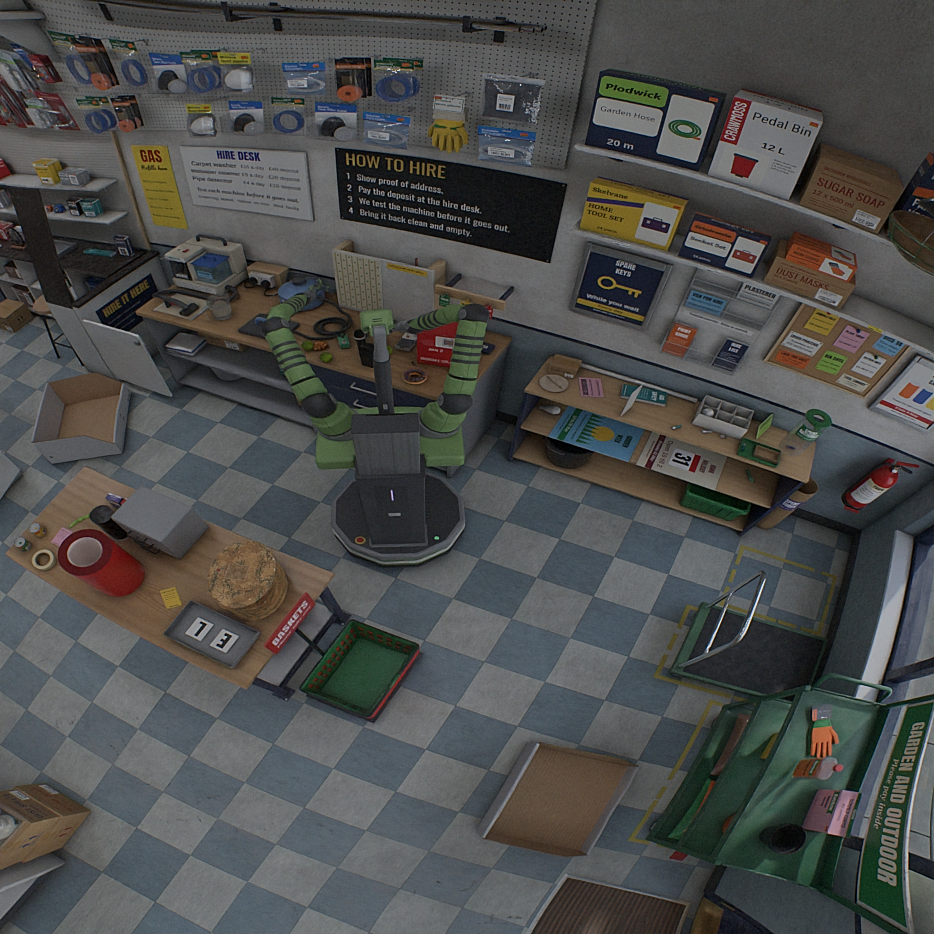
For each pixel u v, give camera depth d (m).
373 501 2.486
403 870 2.144
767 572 3.243
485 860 2.201
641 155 1.661
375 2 1.519
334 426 2.305
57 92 2.313
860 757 1.802
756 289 2.218
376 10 1.546
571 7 1.359
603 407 2.898
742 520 3.373
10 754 2.271
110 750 2.385
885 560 2.815
